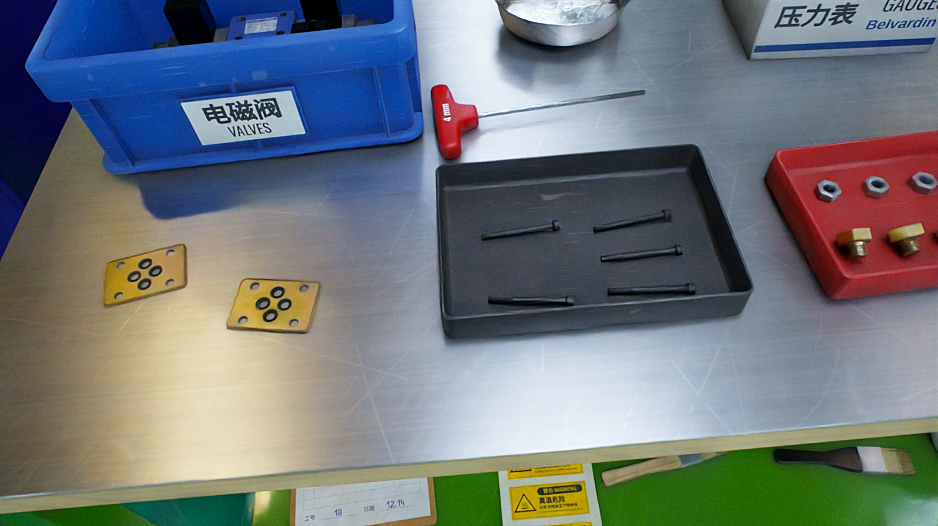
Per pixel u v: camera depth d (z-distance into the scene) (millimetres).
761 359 436
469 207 523
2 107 1263
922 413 408
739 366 433
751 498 961
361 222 525
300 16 651
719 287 467
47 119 1295
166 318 478
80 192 561
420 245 508
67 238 530
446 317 432
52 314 485
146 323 476
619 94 587
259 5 637
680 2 689
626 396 424
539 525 952
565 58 640
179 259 508
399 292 482
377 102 537
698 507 957
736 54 632
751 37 615
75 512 513
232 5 634
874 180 512
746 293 432
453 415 422
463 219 516
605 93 606
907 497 951
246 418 428
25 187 1441
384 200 538
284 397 436
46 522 483
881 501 949
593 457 423
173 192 556
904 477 968
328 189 549
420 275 490
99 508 544
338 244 512
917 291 461
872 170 527
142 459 414
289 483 422
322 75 510
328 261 503
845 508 946
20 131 1314
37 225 541
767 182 524
